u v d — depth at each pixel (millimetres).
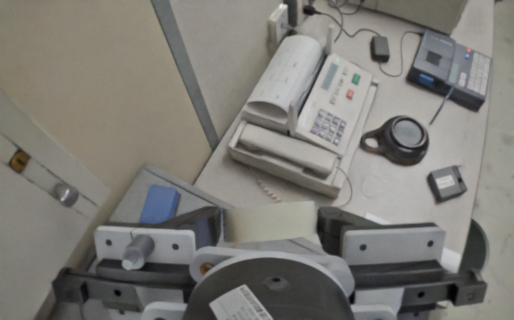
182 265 125
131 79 434
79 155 395
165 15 438
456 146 710
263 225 171
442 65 759
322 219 179
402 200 665
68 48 319
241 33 672
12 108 220
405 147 682
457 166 661
